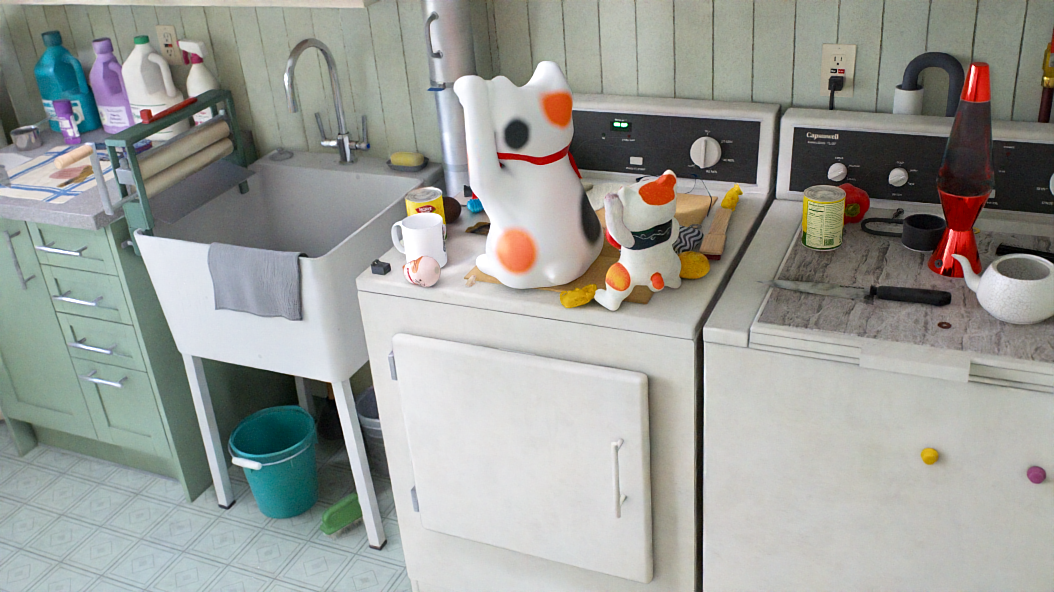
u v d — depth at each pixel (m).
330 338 2.350
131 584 2.620
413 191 2.124
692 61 2.301
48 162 2.826
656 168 2.299
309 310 2.321
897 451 1.692
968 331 1.626
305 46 2.516
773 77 2.241
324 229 2.817
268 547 2.706
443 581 2.337
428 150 2.711
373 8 2.581
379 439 2.853
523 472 2.024
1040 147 1.944
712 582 1.997
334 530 2.696
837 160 2.110
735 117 2.196
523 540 2.114
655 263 1.764
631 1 2.295
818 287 1.779
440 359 1.976
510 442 2.001
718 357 1.753
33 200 2.570
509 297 1.889
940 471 1.676
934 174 2.038
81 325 2.726
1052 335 1.595
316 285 2.273
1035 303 1.590
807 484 1.797
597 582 2.130
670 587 2.050
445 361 1.973
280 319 2.378
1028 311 1.595
